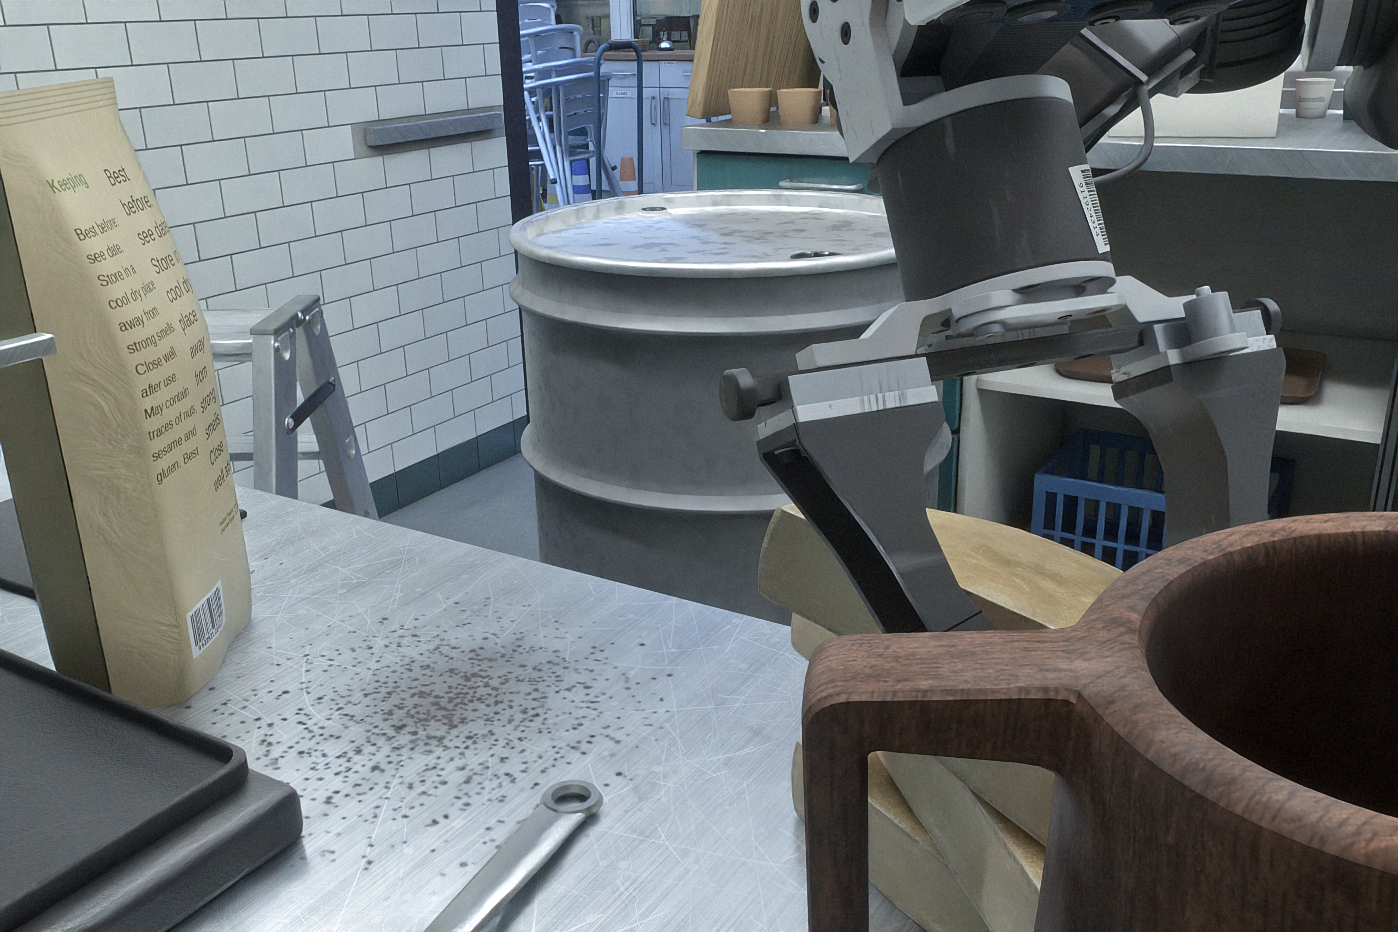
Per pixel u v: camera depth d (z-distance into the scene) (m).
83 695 0.462
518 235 1.700
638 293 1.531
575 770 0.460
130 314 0.469
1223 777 0.157
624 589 0.600
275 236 2.633
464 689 0.516
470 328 3.202
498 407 3.348
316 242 2.729
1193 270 2.489
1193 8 0.309
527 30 4.976
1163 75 0.603
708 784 0.450
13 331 0.452
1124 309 0.356
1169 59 0.604
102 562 0.482
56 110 0.466
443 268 3.081
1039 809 0.326
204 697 0.515
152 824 0.387
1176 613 0.212
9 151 0.431
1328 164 1.739
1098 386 2.109
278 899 0.397
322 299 2.770
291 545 0.659
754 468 1.584
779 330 1.508
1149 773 0.165
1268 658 0.229
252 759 0.471
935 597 0.308
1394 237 2.288
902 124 0.329
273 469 1.639
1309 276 2.382
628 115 6.391
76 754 0.430
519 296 1.692
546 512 1.790
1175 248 2.494
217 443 0.540
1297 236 2.372
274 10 2.540
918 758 0.379
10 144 0.431
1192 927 0.162
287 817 0.414
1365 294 2.341
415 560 0.637
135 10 2.284
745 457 1.578
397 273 2.951
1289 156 1.761
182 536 0.503
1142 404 0.364
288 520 0.691
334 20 2.672
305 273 2.721
